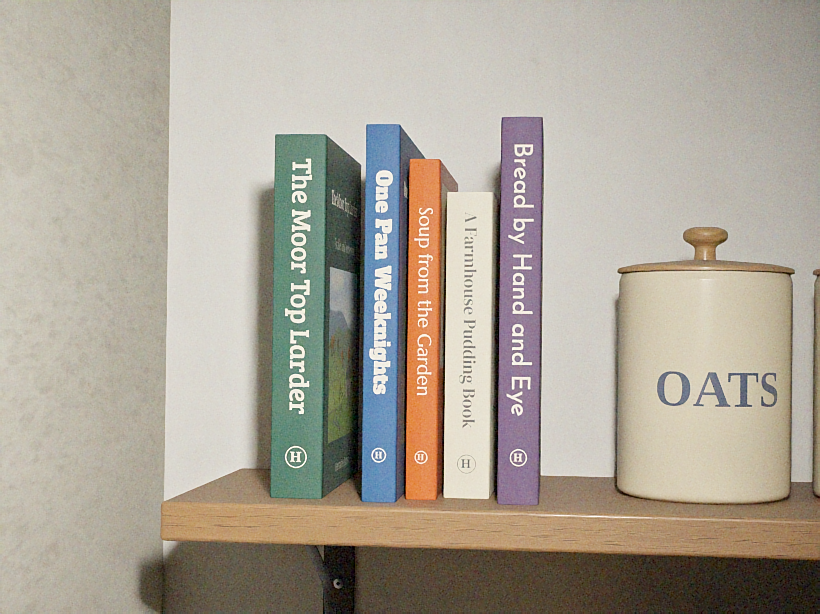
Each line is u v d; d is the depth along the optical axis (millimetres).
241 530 897
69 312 908
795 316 1075
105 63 974
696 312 919
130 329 1035
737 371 917
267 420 1119
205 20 1128
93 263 953
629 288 955
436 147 1107
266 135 1122
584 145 1094
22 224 829
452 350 940
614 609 1087
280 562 1117
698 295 919
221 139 1126
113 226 994
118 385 1009
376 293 911
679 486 922
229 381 1123
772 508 906
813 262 1074
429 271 928
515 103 1100
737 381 917
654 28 1089
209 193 1127
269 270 1120
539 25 1099
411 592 1105
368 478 911
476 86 1104
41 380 862
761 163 1079
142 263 1062
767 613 1075
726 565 1078
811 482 1066
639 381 943
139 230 1054
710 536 864
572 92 1095
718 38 1083
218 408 1124
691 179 1084
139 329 1057
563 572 1092
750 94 1080
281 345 928
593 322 1092
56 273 885
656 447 931
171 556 1127
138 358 1055
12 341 816
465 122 1104
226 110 1126
